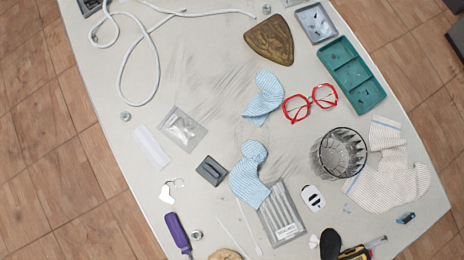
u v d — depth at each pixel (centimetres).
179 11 83.0
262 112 74.7
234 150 75.9
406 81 162.9
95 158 156.4
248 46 81.4
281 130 76.8
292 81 79.3
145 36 80.6
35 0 179.2
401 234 70.7
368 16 171.5
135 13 84.2
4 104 163.8
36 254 145.3
